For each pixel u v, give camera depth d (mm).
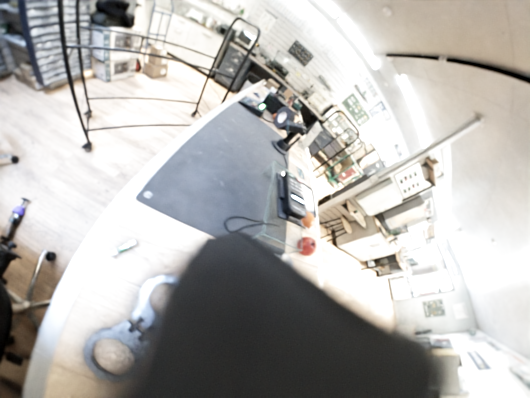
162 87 1485
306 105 2601
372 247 2007
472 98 464
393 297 3411
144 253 221
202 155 405
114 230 200
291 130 625
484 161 654
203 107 1820
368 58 1598
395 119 2645
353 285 2182
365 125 3033
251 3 1418
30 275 266
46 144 475
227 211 376
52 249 403
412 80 1116
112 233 196
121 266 186
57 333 74
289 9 1451
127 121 1013
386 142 3207
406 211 1457
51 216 444
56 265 395
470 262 1553
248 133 625
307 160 943
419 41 569
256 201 459
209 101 1987
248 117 708
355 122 3051
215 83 2444
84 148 667
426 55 620
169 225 273
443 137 816
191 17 1436
